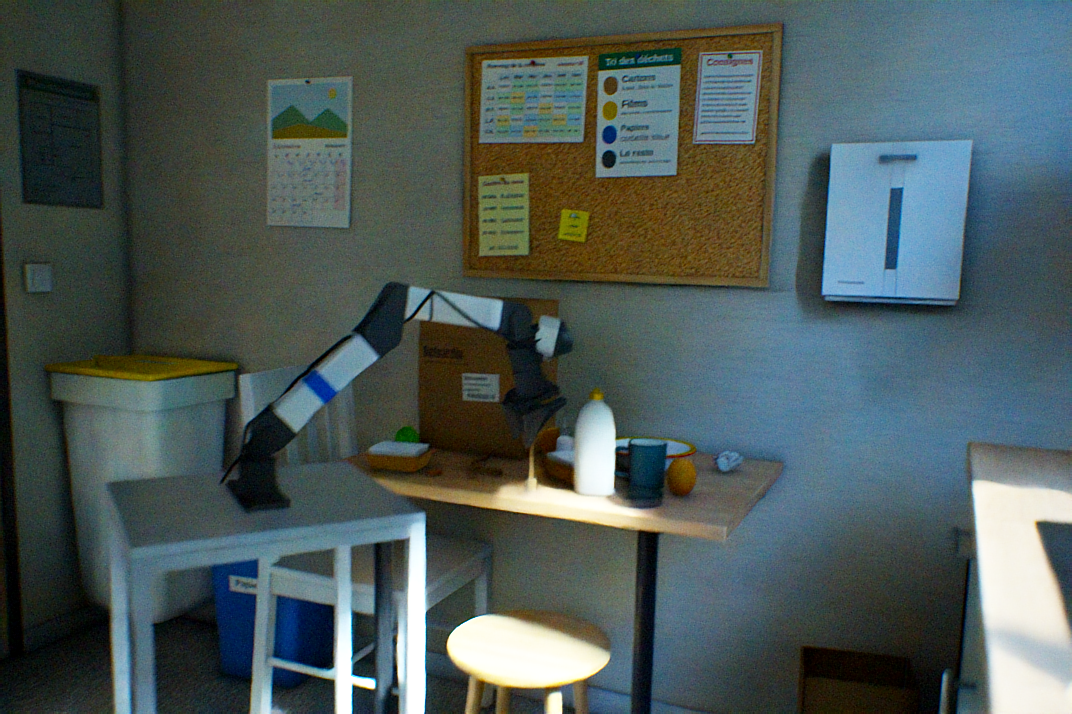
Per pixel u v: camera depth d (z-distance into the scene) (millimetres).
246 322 2814
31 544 2740
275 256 2742
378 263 2599
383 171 2559
